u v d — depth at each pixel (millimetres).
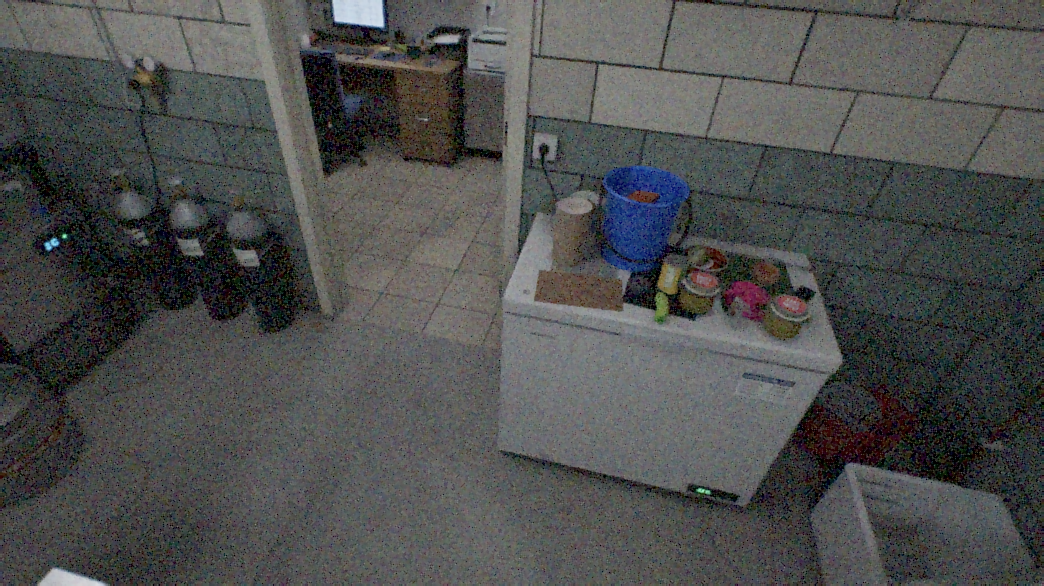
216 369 2503
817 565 1896
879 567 1576
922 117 1607
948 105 1572
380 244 3376
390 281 3082
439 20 4213
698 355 1595
